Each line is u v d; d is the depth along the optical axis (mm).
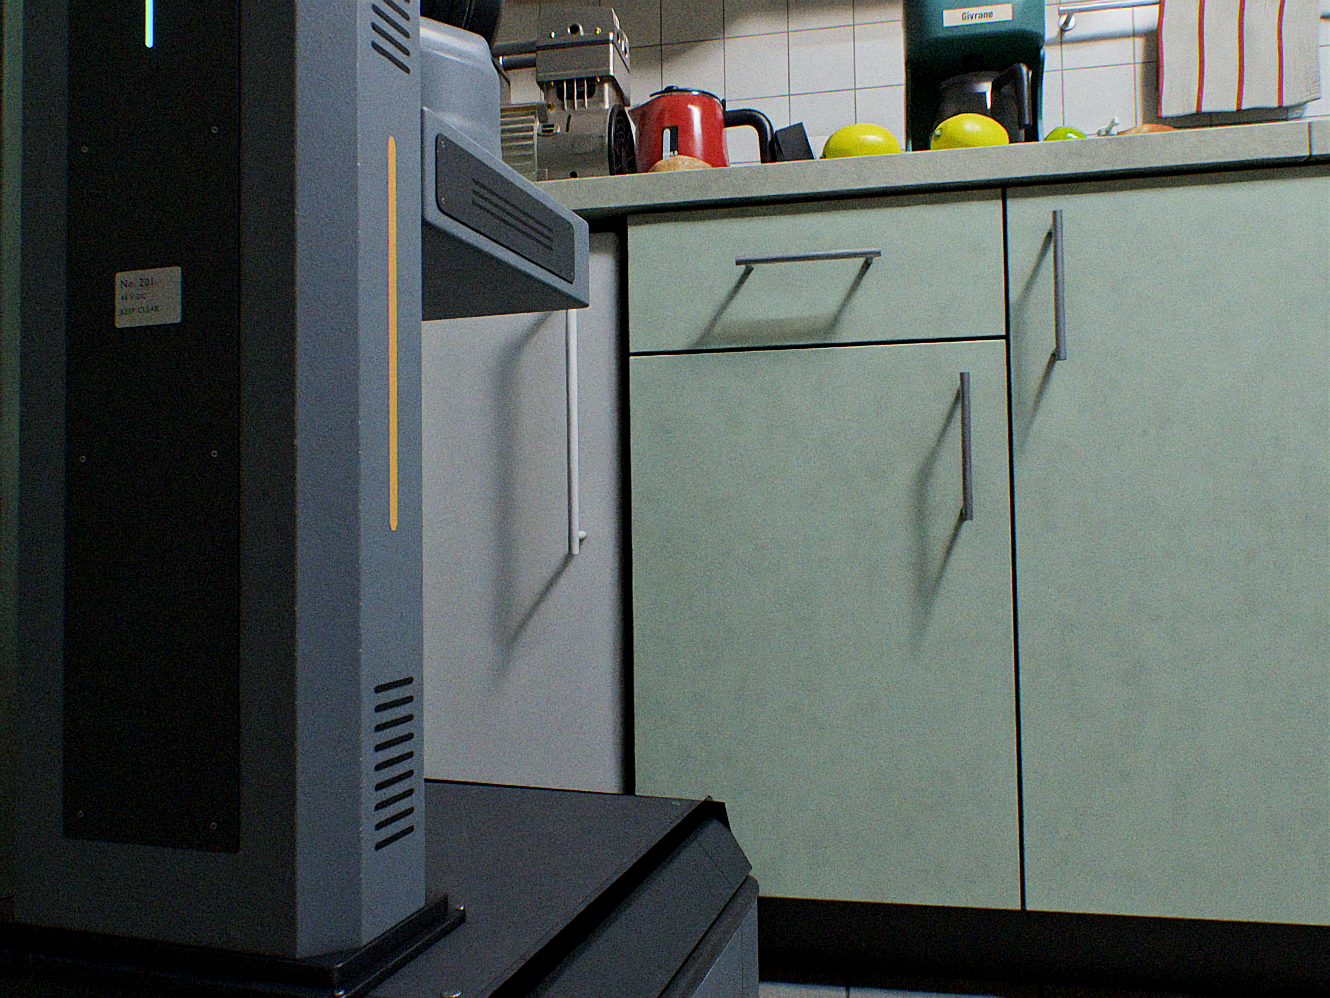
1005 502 1109
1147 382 1086
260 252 587
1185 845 1063
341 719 581
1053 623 1095
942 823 1109
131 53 616
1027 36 1302
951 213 1130
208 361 592
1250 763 1055
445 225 716
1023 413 1108
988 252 1121
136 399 606
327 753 576
